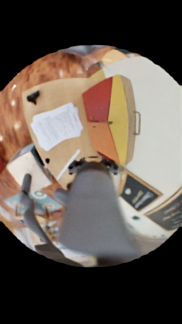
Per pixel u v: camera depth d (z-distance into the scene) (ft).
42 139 1.159
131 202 2.353
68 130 1.397
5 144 1.602
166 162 0.843
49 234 4.292
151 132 0.958
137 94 0.755
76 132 1.547
